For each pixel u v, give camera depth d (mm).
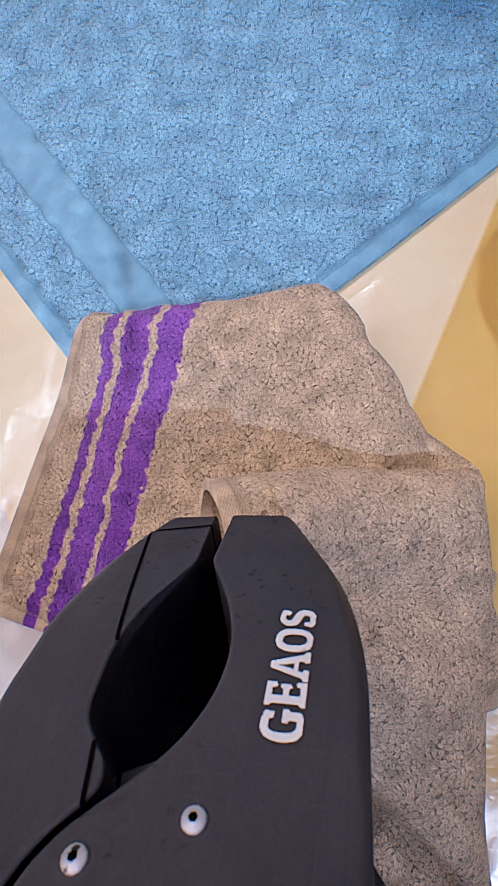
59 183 290
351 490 192
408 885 208
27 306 285
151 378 250
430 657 193
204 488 199
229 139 285
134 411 252
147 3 302
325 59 288
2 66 304
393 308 269
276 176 280
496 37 281
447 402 260
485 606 207
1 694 257
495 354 261
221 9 297
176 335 245
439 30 285
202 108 289
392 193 273
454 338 264
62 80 299
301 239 274
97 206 286
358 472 202
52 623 114
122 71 297
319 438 232
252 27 294
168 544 140
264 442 238
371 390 229
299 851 73
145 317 249
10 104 300
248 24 295
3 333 284
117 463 251
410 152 276
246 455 239
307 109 284
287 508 174
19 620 257
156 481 245
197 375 243
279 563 127
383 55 285
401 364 264
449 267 270
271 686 94
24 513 265
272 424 238
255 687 94
